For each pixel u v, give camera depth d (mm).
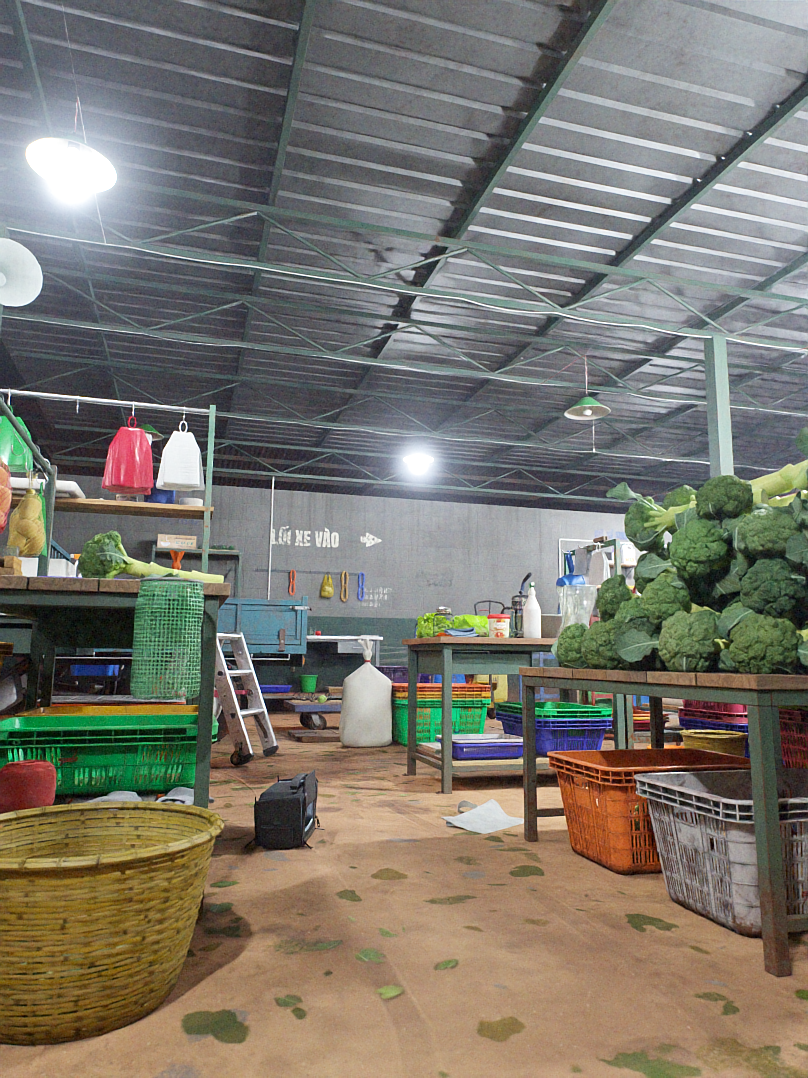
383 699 5226
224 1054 1183
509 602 9570
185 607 1680
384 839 2570
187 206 4350
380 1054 1186
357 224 4364
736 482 2084
